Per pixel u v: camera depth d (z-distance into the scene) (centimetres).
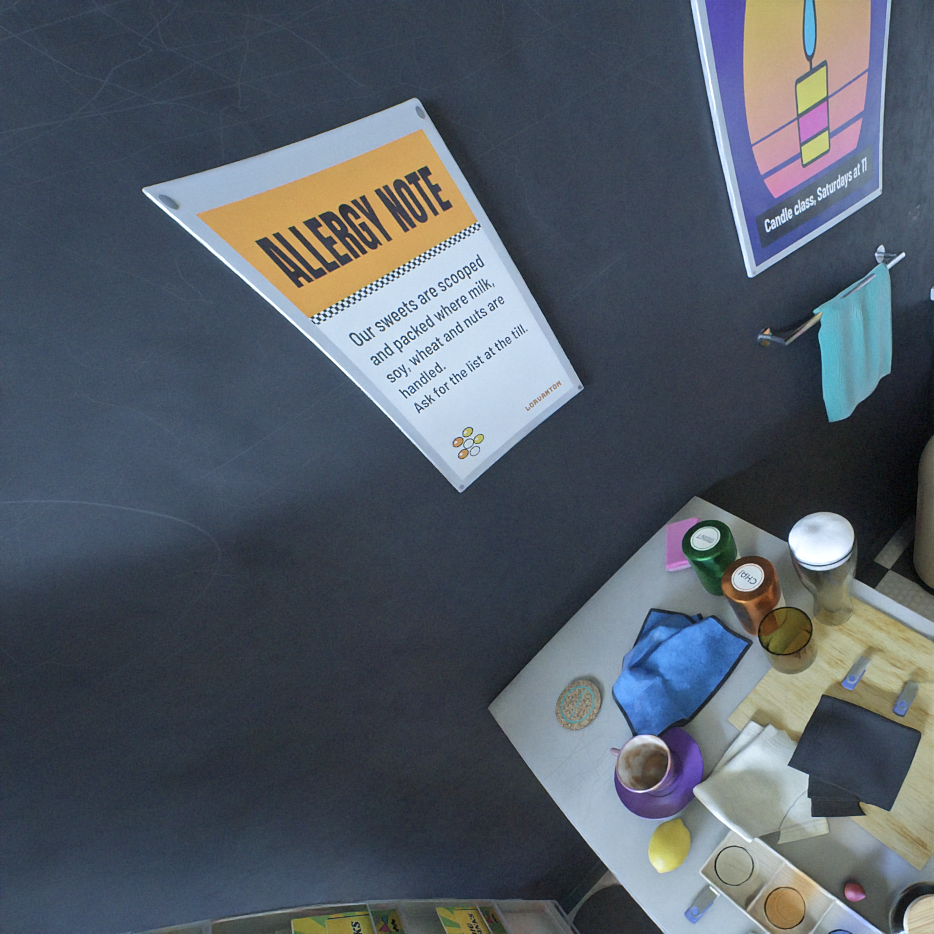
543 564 77.7
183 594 43.7
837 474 135.5
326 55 36.1
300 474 45.6
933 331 135.4
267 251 36.8
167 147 33.5
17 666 40.0
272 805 59.6
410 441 52.5
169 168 33.8
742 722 68.8
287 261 37.6
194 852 55.9
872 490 158.2
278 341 40.1
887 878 53.6
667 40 50.7
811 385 106.4
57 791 45.4
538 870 120.1
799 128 66.8
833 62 65.8
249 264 36.5
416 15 38.1
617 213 56.0
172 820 52.6
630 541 90.1
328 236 38.5
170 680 46.2
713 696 72.3
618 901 141.5
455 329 48.8
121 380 36.1
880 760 60.2
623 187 54.7
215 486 41.6
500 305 51.0
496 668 80.1
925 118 87.7
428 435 52.6
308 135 36.7
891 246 100.7
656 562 89.6
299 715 56.9
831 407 104.5
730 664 74.3
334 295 40.3
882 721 62.5
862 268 97.5
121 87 32.0
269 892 65.5
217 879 59.4
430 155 40.5
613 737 72.8
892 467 161.4
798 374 101.1
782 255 78.1
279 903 67.5
